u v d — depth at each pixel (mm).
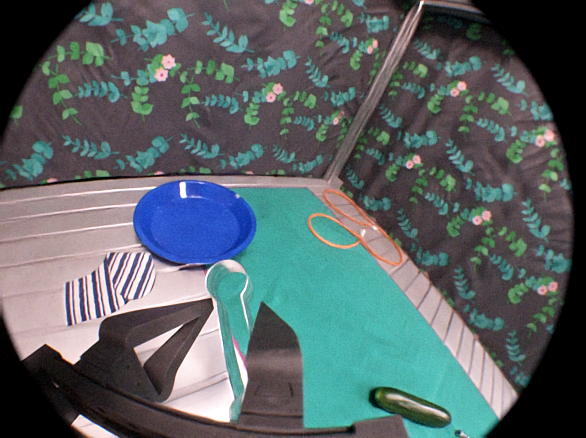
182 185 401
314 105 536
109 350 55
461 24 289
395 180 596
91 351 51
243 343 236
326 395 210
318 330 289
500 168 330
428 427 186
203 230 361
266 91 437
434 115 448
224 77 359
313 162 713
